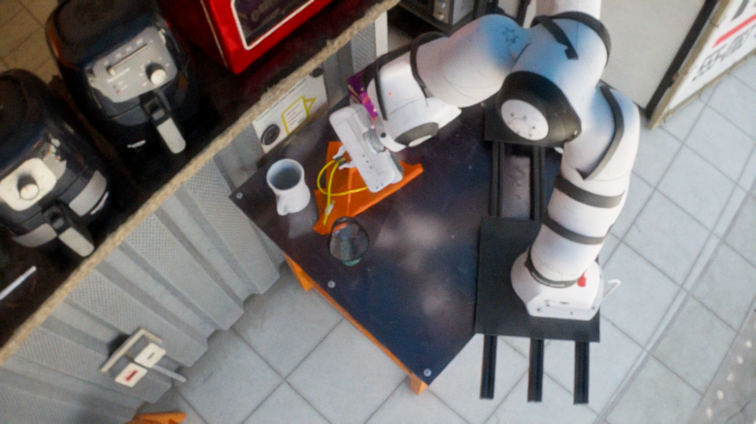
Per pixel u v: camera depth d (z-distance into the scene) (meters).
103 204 1.100
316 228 1.365
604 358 1.919
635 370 1.890
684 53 1.989
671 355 1.905
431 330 1.246
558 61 0.667
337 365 1.950
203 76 1.299
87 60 0.929
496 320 1.213
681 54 2.004
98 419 1.602
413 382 1.719
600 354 1.926
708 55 1.996
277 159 1.460
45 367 1.279
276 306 2.054
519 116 0.678
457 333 1.240
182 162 1.190
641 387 1.860
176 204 1.359
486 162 1.436
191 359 1.904
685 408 1.811
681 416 1.799
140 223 1.165
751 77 2.499
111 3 0.973
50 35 0.960
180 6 1.198
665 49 2.053
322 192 1.410
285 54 1.318
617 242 2.121
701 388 1.839
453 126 1.489
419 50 0.875
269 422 1.862
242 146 1.399
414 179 1.420
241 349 1.983
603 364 1.909
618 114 0.686
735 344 1.903
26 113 0.883
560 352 1.939
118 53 0.950
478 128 1.484
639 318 1.978
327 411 1.877
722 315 1.960
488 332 1.202
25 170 0.877
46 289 1.063
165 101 1.103
